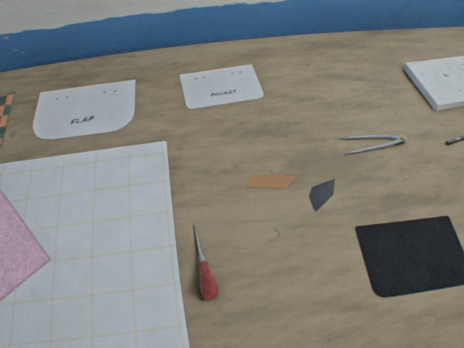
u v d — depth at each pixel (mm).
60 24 943
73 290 623
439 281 628
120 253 664
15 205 720
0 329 579
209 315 603
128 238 682
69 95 900
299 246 674
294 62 969
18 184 749
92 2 913
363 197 733
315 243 677
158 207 720
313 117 856
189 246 674
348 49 1006
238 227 696
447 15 1114
